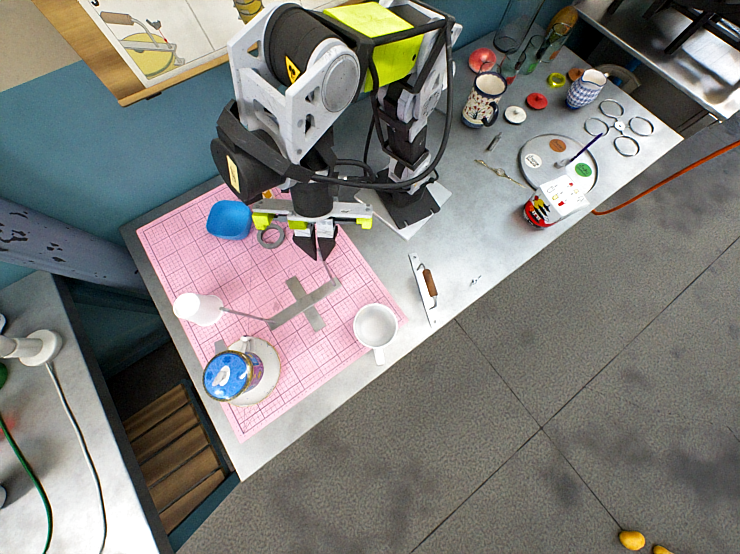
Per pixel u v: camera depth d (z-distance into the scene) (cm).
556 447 122.5
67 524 47.3
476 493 116.6
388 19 24.1
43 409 52.6
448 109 26.8
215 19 33.9
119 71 32.1
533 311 141.3
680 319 141.5
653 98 119.7
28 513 47.7
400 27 23.8
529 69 80.6
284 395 54.0
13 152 44.1
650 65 78.9
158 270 61.3
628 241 154.7
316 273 61.8
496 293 143.9
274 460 118.9
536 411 126.9
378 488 116.5
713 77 77.0
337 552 109.6
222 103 57.8
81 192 55.3
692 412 128.0
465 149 73.6
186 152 61.8
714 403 129.4
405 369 131.4
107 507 48.2
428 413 125.8
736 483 119.6
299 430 52.4
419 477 118.0
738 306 144.3
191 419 82.6
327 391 54.7
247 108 23.3
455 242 65.2
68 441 51.1
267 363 55.0
